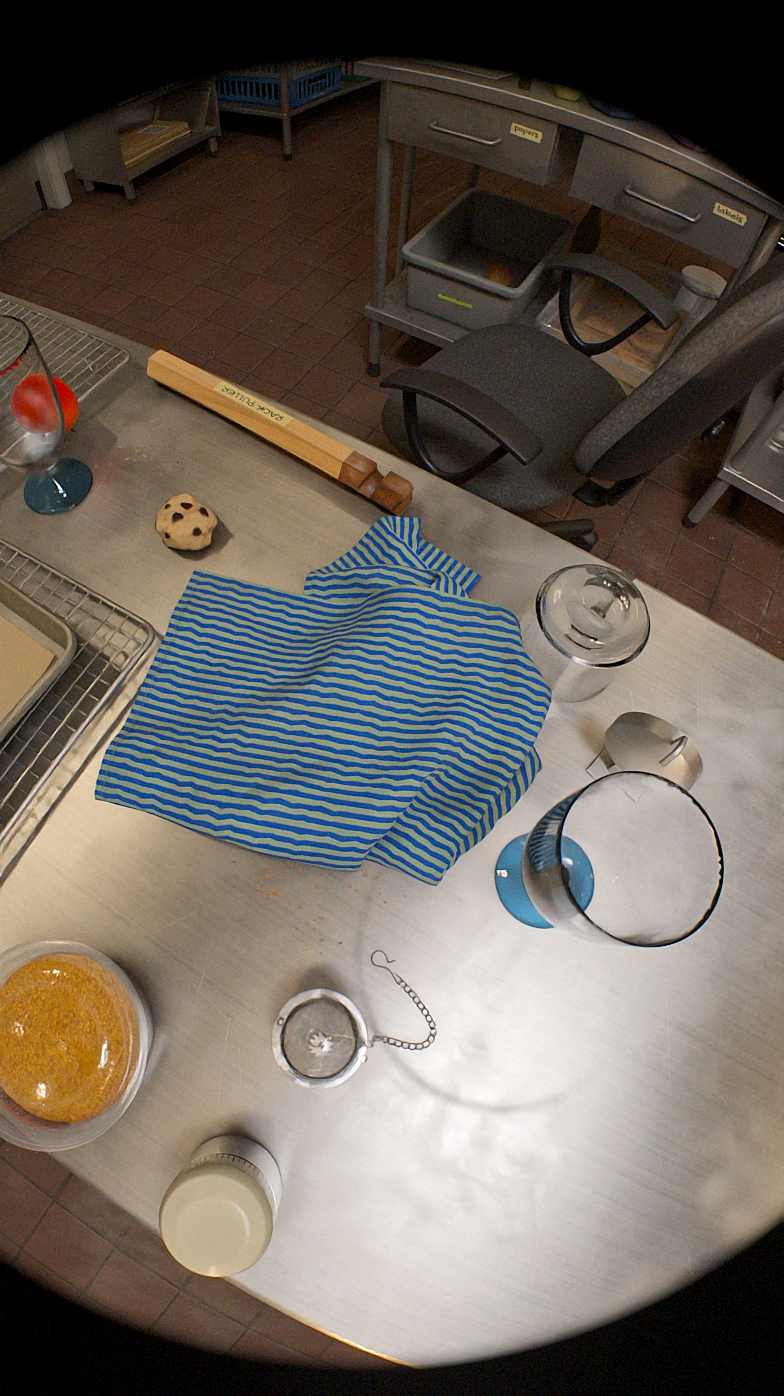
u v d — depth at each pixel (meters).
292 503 0.493
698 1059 0.349
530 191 2.298
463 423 1.048
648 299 0.982
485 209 1.597
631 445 0.801
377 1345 0.283
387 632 0.411
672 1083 0.344
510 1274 0.302
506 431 0.837
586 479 1.048
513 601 0.465
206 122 2.215
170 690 0.428
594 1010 0.360
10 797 0.397
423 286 1.486
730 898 0.387
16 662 0.407
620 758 0.392
